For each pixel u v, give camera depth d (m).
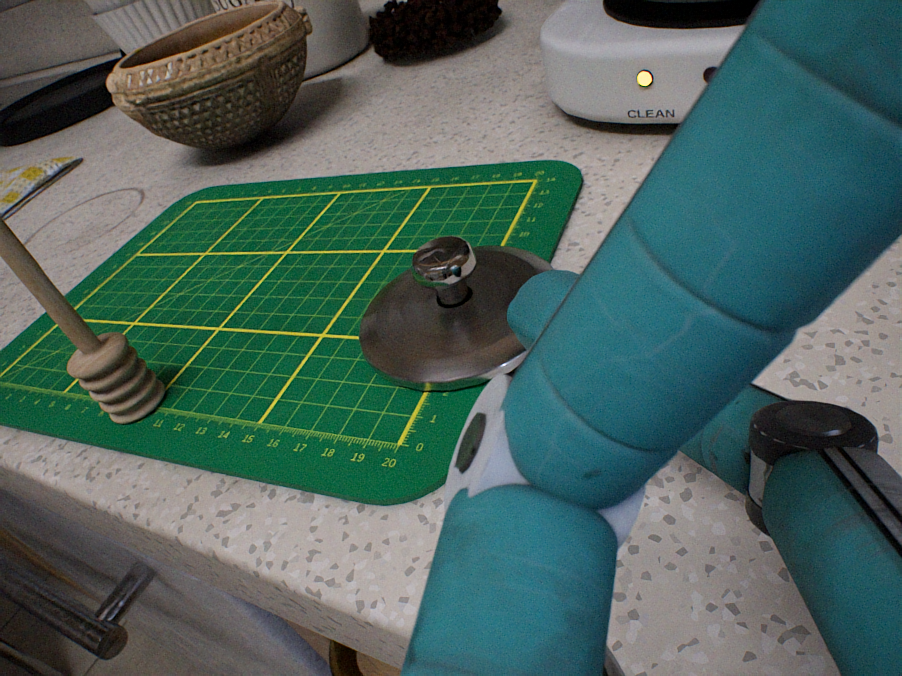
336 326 0.215
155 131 0.368
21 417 0.226
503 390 0.053
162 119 0.350
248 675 0.683
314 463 0.169
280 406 0.191
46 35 0.975
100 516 0.195
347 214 0.279
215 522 0.166
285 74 0.362
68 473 0.199
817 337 0.159
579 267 0.208
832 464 0.066
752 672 0.107
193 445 0.188
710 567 0.122
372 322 0.199
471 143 0.308
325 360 0.202
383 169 0.313
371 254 0.246
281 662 0.473
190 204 0.343
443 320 0.187
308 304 0.231
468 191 0.264
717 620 0.115
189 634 0.647
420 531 0.147
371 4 0.656
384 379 0.187
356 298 0.225
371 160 0.327
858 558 0.054
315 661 0.454
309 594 0.144
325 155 0.350
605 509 0.051
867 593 0.051
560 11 0.299
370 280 0.232
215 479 0.179
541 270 0.197
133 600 0.414
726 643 0.111
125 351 0.196
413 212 0.263
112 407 0.200
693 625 0.115
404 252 0.240
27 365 0.255
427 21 0.409
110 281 0.295
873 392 0.142
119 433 0.203
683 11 0.244
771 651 0.108
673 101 0.244
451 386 0.173
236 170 0.372
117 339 0.197
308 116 0.415
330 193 0.302
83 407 0.220
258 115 0.364
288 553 0.152
